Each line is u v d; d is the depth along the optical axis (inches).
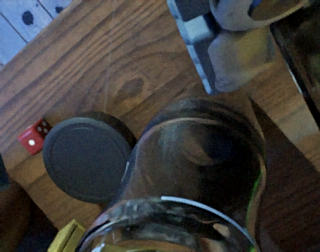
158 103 11.07
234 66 2.84
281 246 12.09
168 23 10.19
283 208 11.59
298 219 11.63
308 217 11.55
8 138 12.44
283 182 11.27
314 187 11.16
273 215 11.73
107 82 11.11
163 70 10.68
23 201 12.84
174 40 10.32
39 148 11.58
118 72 10.94
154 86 10.90
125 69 10.87
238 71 2.94
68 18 10.62
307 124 10.51
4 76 11.64
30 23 42.59
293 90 10.25
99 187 11.41
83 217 13.07
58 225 13.39
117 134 10.68
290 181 11.22
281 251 12.15
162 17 10.16
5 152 12.66
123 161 10.93
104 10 10.37
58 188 12.81
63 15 10.64
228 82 3.05
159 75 10.76
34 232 13.71
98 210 12.85
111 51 10.75
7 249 11.83
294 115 10.49
